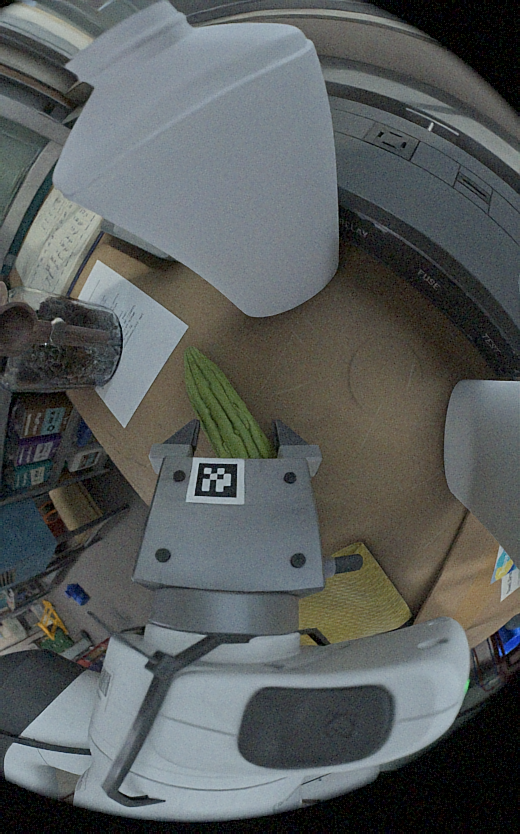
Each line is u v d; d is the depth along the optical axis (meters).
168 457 0.125
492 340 0.066
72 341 0.179
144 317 0.232
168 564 0.080
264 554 0.079
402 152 0.056
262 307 0.150
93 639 2.502
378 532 0.130
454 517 0.095
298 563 0.071
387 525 0.127
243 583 0.071
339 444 0.150
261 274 0.105
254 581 0.070
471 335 0.085
